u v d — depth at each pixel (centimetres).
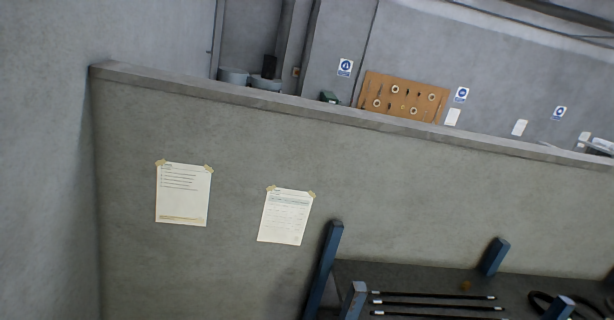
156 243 142.6
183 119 121.1
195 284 155.6
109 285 148.6
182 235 142.7
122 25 129.0
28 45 79.6
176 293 156.3
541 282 178.9
